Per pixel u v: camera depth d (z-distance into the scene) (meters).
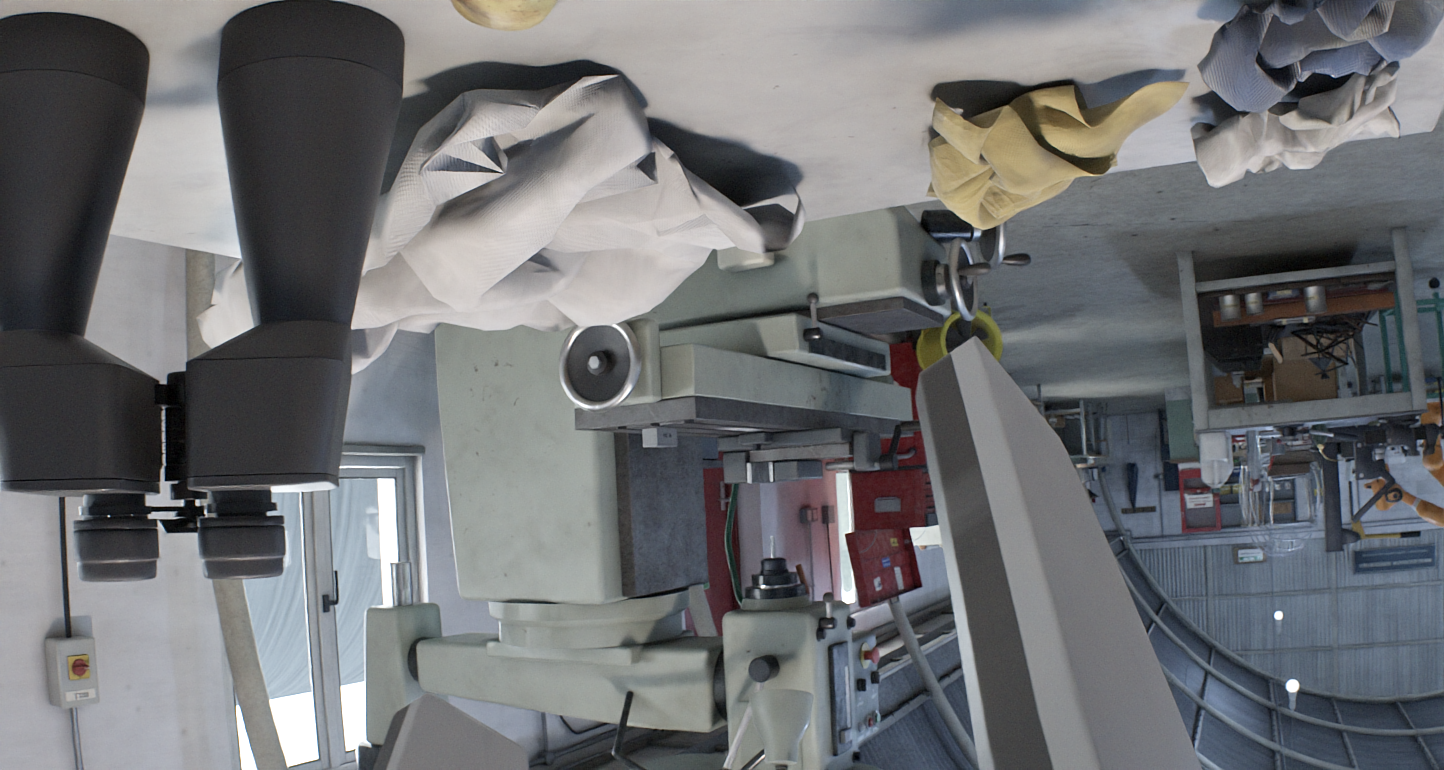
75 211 0.424
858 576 6.152
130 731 2.508
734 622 1.991
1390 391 5.405
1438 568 14.888
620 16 0.495
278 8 0.437
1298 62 0.479
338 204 0.455
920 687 6.714
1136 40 0.537
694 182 0.665
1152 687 0.085
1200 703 12.239
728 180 0.784
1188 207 3.777
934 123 0.618
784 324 1.814
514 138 0.605
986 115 0.602
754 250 0.690
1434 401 5.042
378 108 0.468
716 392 1.639
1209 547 16.740
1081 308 6.095
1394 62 0.547
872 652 2.259
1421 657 14.900
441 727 0.139
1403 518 15.148
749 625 1.975
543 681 2.213
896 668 6.526
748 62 0.562
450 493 2.207
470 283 0.664
